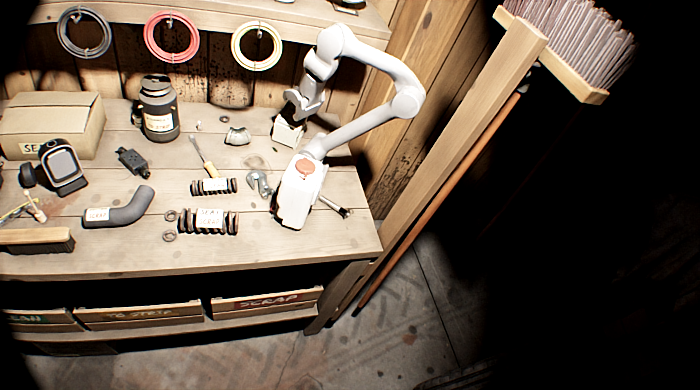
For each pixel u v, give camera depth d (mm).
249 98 1179
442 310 1883
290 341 1523
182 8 683
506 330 1927
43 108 744
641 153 2177
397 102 734
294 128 1050
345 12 856
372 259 1035
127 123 955
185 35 936
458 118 653
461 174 776
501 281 2162
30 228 614
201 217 779
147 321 1027
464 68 1316
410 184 823
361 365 1552
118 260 705
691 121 2249
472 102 615
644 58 1511
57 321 884
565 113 1735
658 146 2330
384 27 878
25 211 684
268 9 740
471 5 1091
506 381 1032
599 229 2122
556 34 491
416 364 1635
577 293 2318
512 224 2575
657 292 1773
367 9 932
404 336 1713
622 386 1271
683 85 1761
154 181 863
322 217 965
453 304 1932
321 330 1601
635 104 1707
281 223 908
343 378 1489
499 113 641
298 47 1073
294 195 809
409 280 1945
